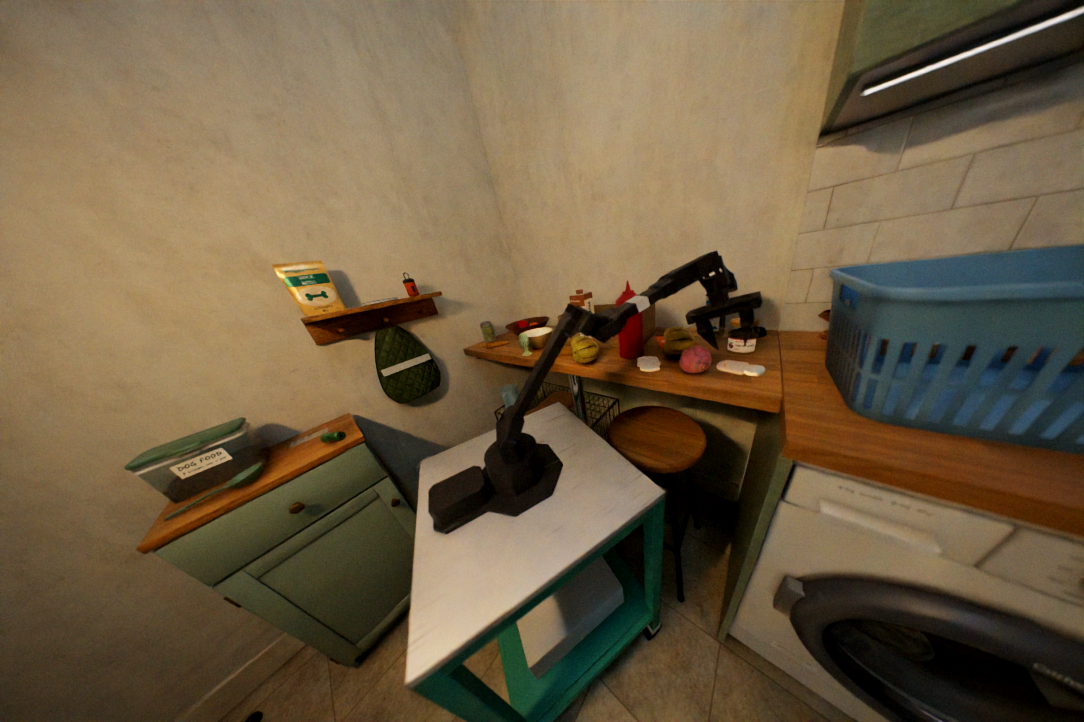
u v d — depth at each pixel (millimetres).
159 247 564
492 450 533
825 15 472
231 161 624
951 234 486
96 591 555
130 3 490
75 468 519
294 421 797
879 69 329
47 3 431
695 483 1226
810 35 494
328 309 773
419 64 913
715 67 598
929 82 382
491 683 726
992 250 464
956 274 397
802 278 664
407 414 1081
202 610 689
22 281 453
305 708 730
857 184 536
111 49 483
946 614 321
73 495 521
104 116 489
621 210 899
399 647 839
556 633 596
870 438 323
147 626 617
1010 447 273
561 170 975
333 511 681
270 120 663
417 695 725
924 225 503
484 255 1263
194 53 557
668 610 818
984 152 428
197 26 554
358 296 884
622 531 419
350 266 853
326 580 690
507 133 1054
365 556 764
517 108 975
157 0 511
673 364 651
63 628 528
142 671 618
